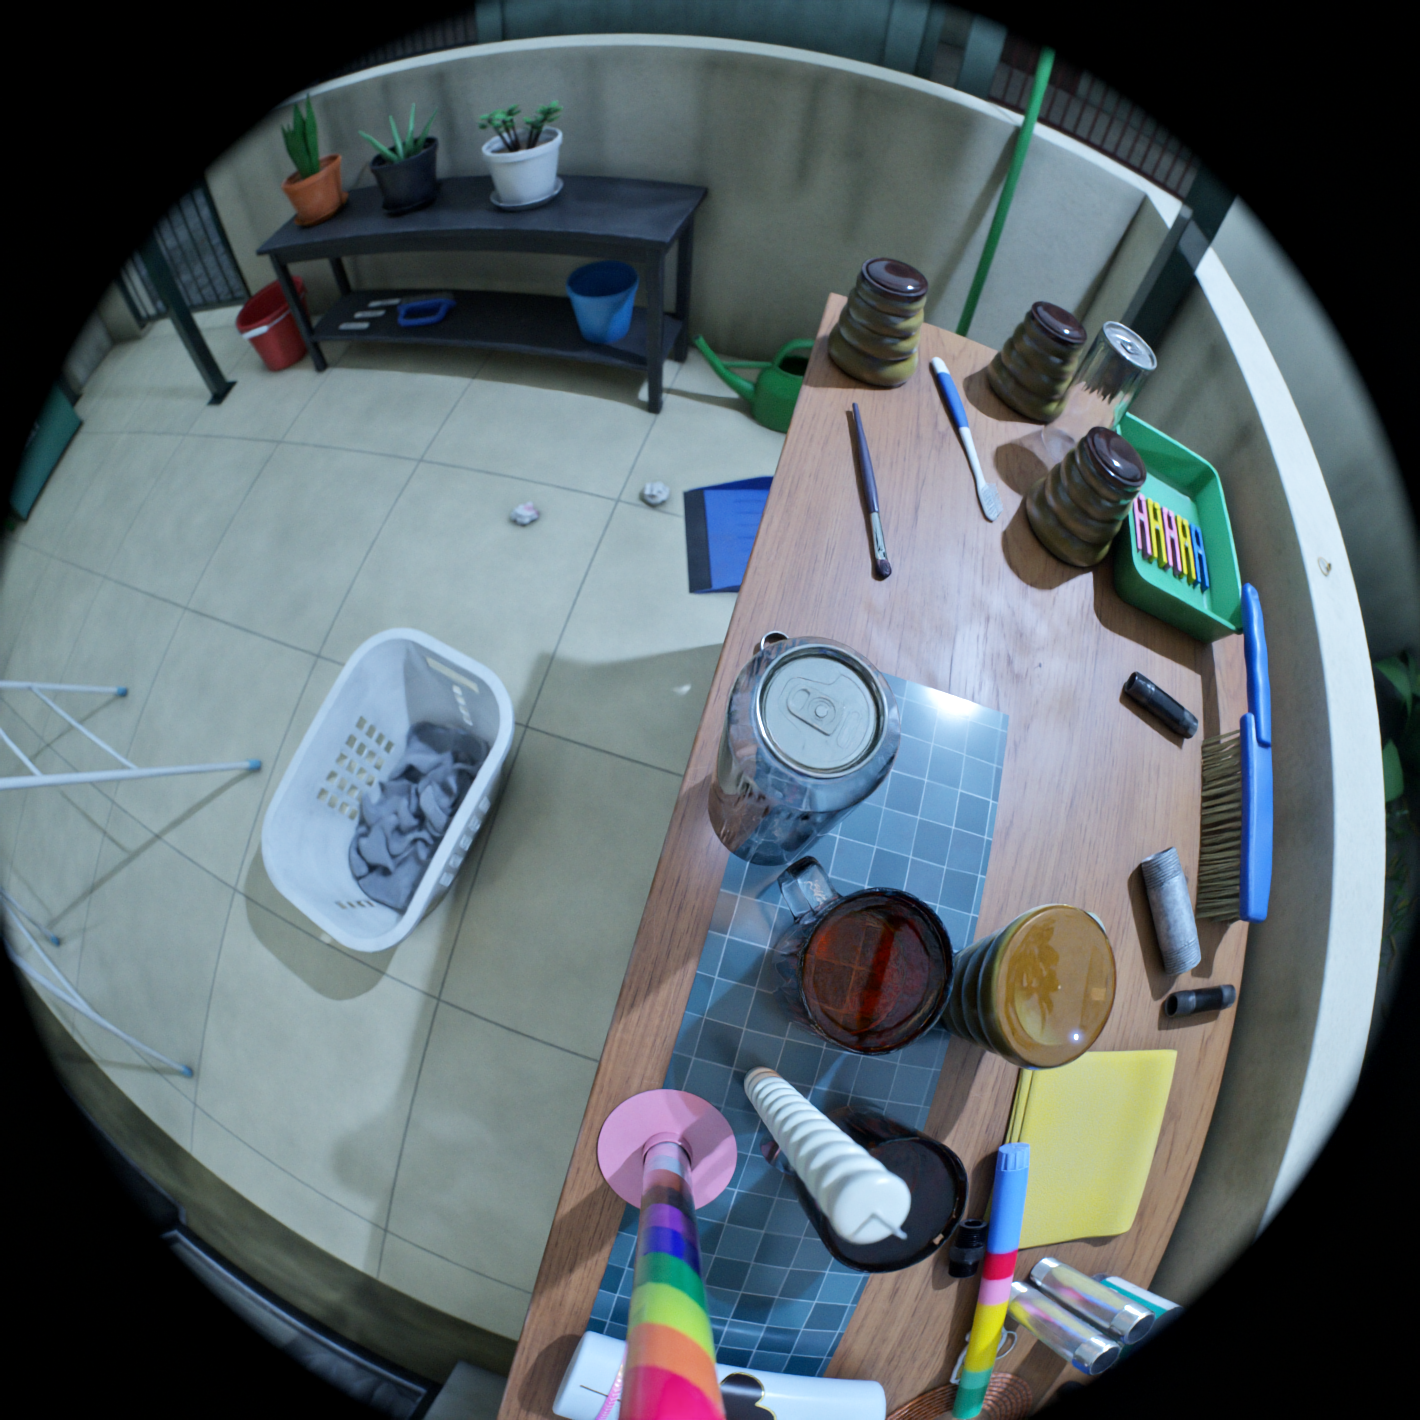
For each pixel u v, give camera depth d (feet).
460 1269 2.890
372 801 3.732
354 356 5.018
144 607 4.118
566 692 4.081
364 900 3.426
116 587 4.169
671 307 4.735
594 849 3.799
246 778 3.765
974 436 1.785
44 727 3.695
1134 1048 1.257
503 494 4.522
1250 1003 1.273
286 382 4.925
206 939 3.393
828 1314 1.044
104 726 3.769
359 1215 2.930
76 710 3.782
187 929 3.393
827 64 2.446
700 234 3.997
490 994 3.497
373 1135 3.138
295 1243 2.759
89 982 3.104
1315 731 1.285
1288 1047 1.036
